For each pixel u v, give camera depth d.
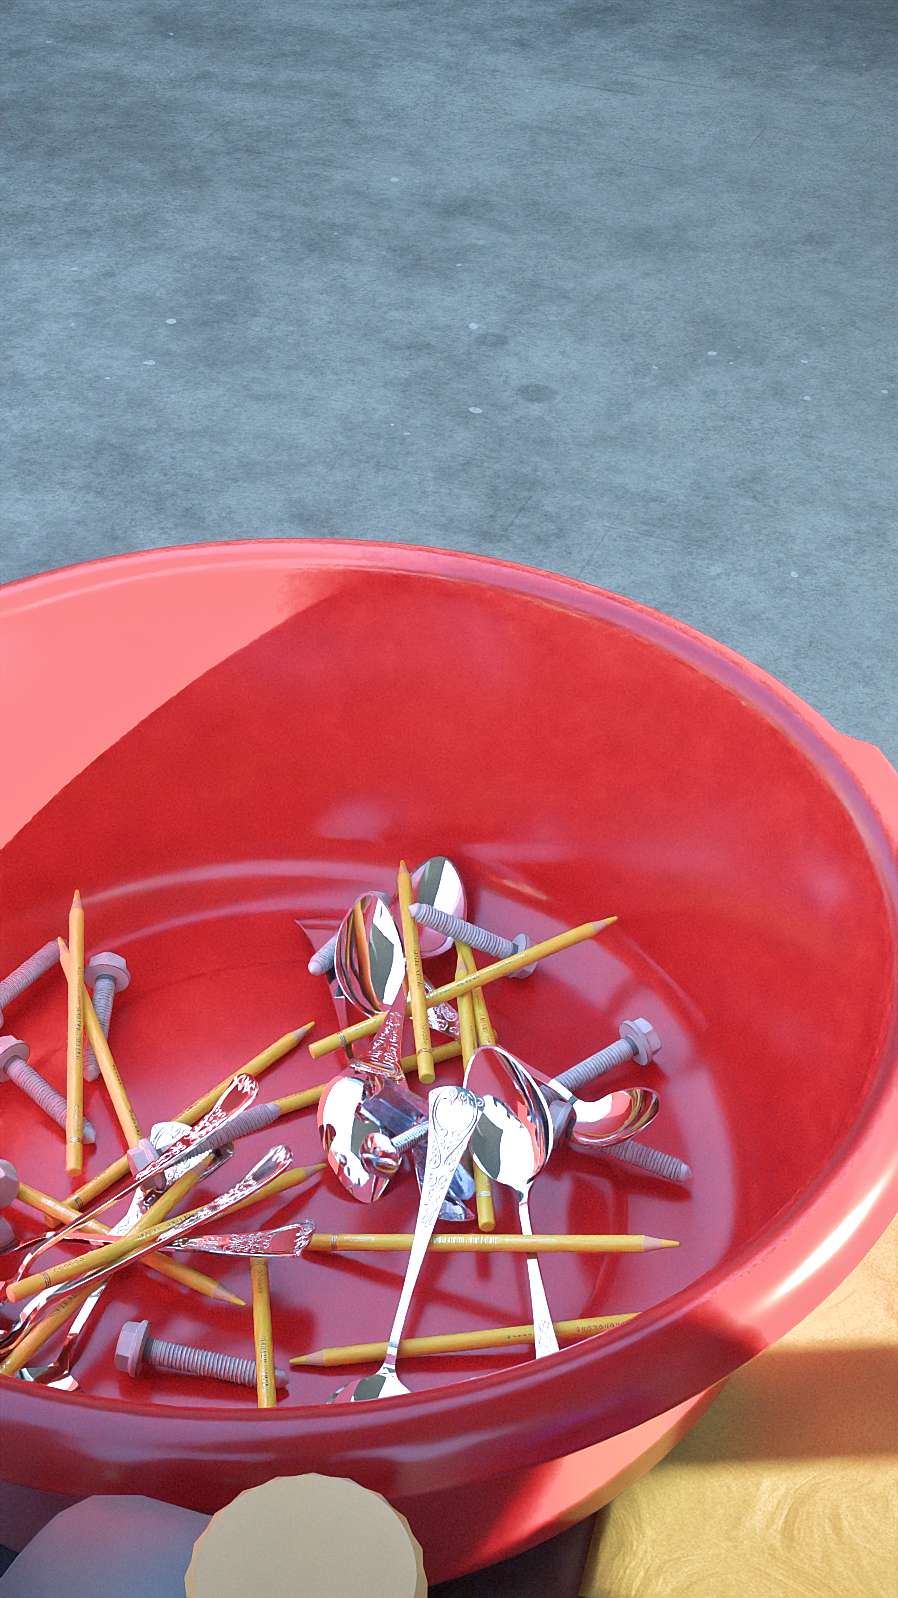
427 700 0.764
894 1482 0.610
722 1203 0.685
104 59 3.922
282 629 0.755
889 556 2.609
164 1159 0.656
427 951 0.768
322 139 3.636
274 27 4.078
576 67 3.939
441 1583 0.583
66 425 2.827
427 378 2.953
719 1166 0.697
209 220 3.360
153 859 0.790
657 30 4.109
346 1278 0.659
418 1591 0.328
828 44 4.066
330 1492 0.341
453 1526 0.534
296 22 4.103
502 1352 0.638
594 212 3.415
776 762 0.674
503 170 3.544
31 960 0.754
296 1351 0.637
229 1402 0.623
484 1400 0.466
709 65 3.962
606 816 0.749
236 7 4.166
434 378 2.953
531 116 3.739
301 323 3.079
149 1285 0.656
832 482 2.748
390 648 0.757
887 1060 0.551
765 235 3.357
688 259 3.280
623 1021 0.752
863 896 0.621
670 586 2.545
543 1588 0.582
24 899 0.766
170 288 3.162
